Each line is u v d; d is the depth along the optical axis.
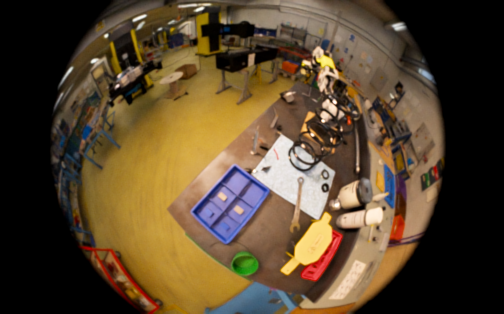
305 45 3.148
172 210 0.313
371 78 2.231
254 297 0.407
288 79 2.829
